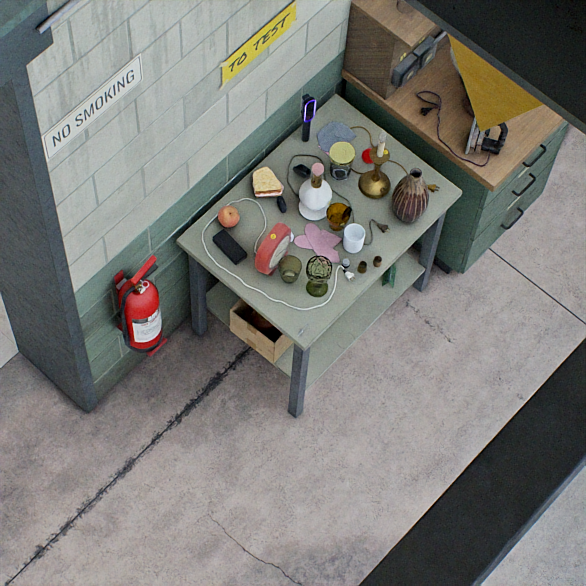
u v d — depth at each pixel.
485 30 0.829
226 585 5.831
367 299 6.143
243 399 6.170
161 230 5.470
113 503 5.958
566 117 0.812
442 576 0.748
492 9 0.835
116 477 6.010
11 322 5.955
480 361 6.281
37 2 3.795
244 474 6.030
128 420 6.113
